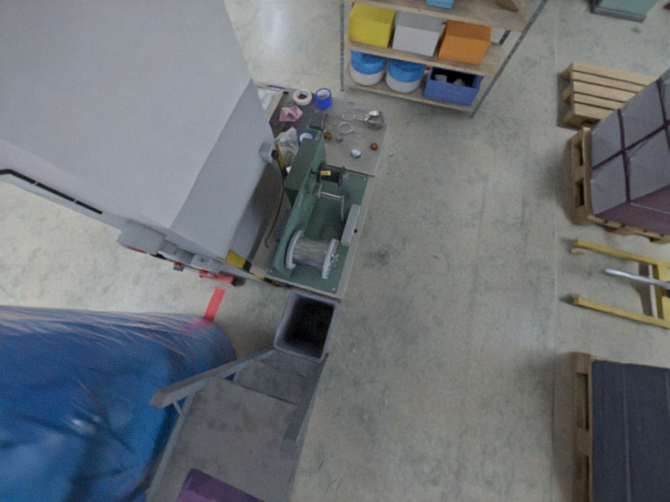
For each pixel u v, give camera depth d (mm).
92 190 572
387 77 2660
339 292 1326
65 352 825
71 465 719
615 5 3106
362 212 1470
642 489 1326
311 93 1759
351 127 1658
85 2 448
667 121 1748
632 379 1509
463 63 2255
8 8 363
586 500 1641
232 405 733
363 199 1497
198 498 662
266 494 666
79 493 744
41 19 400
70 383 780
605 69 2707
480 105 2515
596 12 3197
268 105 1597
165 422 1118
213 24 749
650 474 1313
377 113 1670
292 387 1055
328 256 1117
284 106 1727
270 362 1449
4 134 395
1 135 392
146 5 551
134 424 951
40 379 713
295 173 1256
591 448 1636
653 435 1344
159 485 673
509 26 1863
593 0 3235
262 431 712
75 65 459
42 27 404
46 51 416
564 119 2652
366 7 2207
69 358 823
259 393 742
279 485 672
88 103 496
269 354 1408
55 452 682
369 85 2707
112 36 505
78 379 808
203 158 861
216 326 1990
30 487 620
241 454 695
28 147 427
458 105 2611
